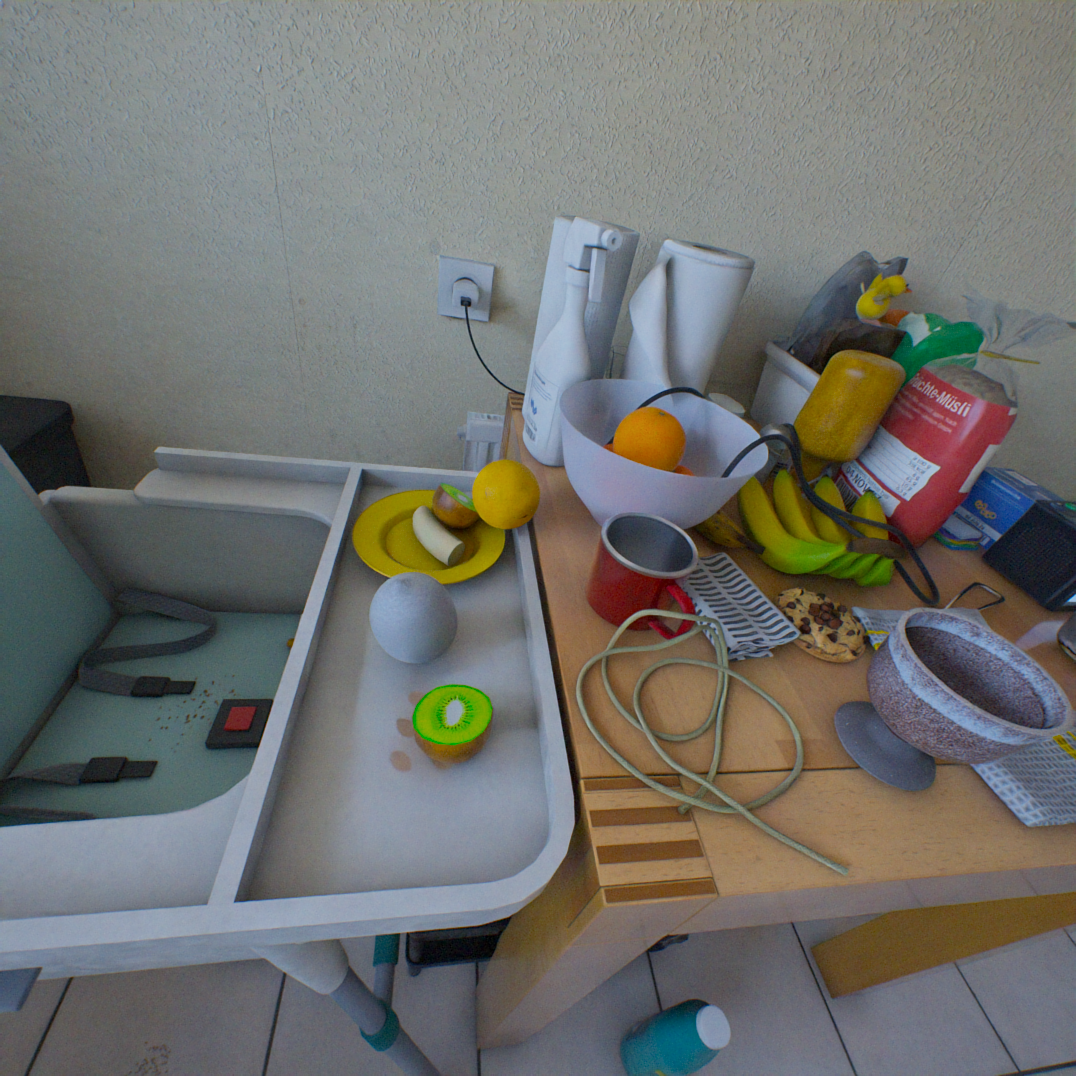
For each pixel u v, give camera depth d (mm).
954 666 356
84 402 805
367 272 729
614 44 600
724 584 475
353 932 262
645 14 586
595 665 393
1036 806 339
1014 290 855
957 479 538
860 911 354
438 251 721
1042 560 559
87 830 278
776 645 435
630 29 593
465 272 733
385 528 512
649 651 414
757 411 878
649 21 590
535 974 406
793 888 289
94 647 552
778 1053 781
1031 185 751
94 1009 700
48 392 789
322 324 768
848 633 445
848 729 370
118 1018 697
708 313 556
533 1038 750
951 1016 855
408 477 582
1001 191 752
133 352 764
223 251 692
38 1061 656
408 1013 749
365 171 652
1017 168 734
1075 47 650
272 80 588
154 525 534
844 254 786
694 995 820
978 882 333
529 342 821
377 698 370
